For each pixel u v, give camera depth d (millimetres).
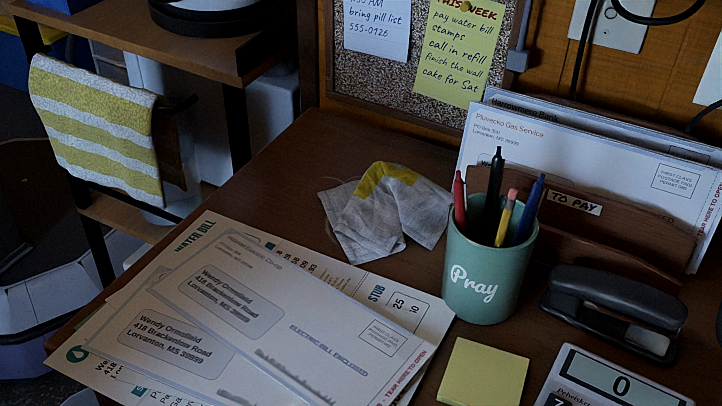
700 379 565
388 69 802
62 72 879
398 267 653
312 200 726
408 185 708
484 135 681
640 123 646
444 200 711
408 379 541
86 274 1326
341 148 799
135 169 900
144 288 613
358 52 808
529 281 643
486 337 591
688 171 606
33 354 1313
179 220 1037
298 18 826
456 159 788
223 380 540
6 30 2082
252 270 627
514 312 614
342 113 888
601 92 702
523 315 611
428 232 683
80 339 574
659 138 639
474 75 750
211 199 723
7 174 1522
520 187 660
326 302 599
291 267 632
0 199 1248
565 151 649
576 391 536
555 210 656
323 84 875
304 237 682
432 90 781
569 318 600
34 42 963
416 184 714
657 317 547
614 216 628
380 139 815
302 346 563
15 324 1268
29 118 2140
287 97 989
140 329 577
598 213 634
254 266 631
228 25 862
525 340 590
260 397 529
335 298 603
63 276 1305
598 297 569
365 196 710
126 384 541
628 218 622
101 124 879
